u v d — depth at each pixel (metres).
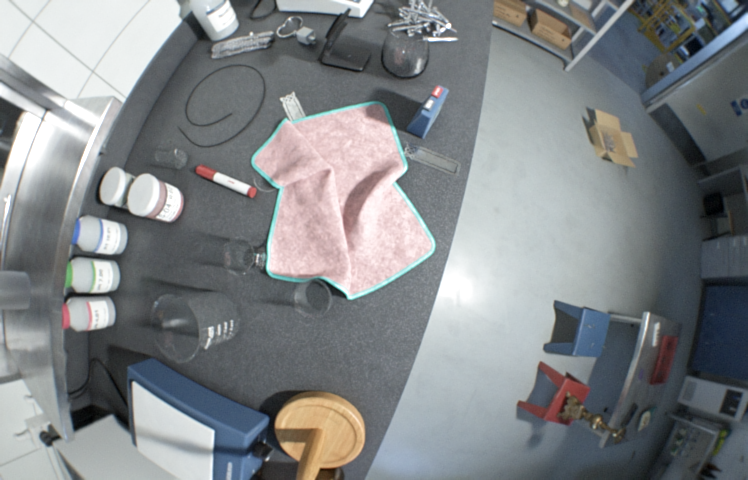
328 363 0.399
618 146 1.377
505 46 1.476
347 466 0.378
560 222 1.343
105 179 0.336
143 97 0.404
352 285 0.409
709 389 0.791
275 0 0.453
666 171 1.411
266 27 0.467
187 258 0.413
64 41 0.142
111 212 0.421
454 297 1.299
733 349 0.638
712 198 1.236
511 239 1.330
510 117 1.406
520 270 1.314
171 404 0.302
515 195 1.355
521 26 1.352
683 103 1.000
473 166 1.368
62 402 0.178
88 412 0.352
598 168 1.386
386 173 0.408
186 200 0.423
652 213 1.363
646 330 0.836
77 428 0.294
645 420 0.744
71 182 0.201
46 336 0.179
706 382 0.870
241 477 0.292
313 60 0.453
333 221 0.404
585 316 1.043
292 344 0.401
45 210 0.197
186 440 0.285
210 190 0.425
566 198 1.358
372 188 0.401
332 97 0.444
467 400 1.243
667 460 0.869
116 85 0.323
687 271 1.317
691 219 1.371
